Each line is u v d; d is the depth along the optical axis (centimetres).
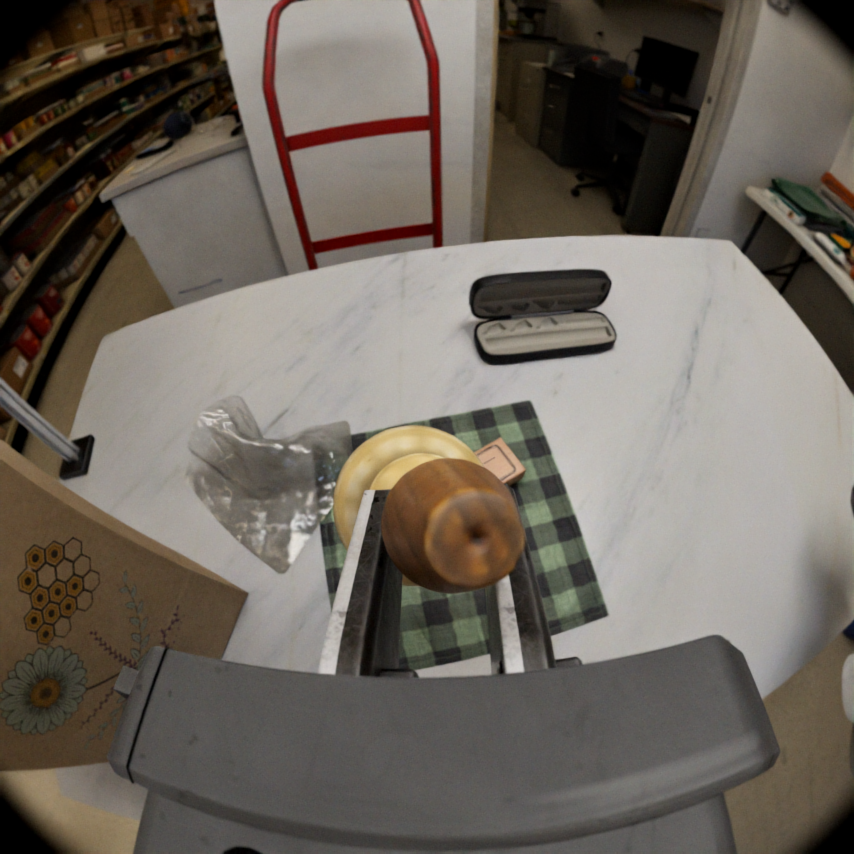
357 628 6.7
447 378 47.5
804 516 36.0
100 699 15.9
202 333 53.8
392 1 54.6
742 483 39.1
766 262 140.7
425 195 105.2
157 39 216.1
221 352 51.4
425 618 33.8
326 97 74.0
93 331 174.8
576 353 48.6
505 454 39.3
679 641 30.9
